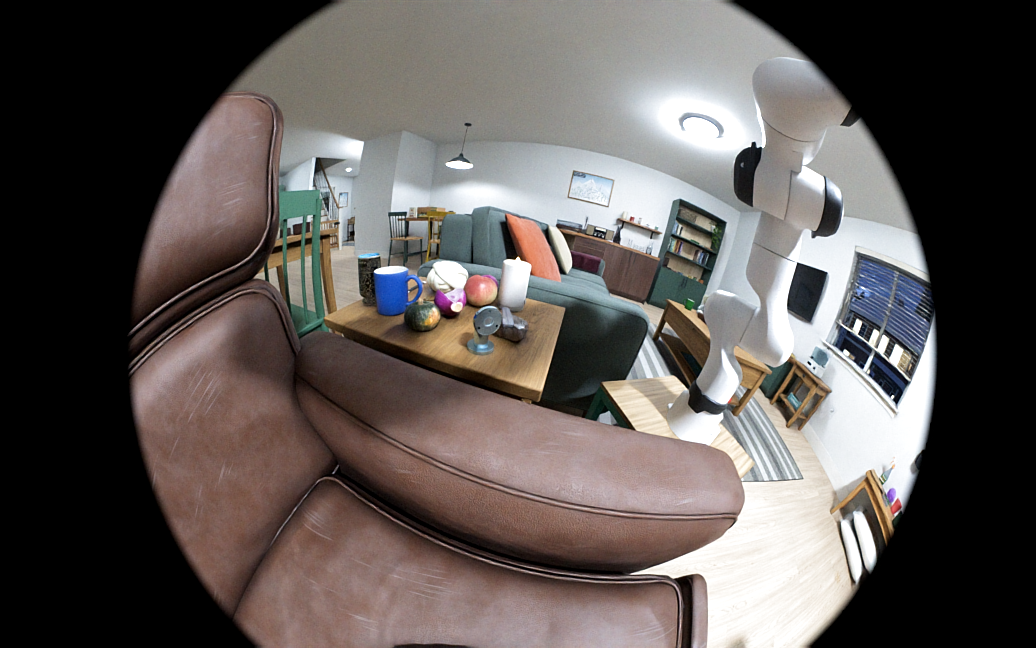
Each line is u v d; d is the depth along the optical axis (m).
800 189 0.103
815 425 0.964
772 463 0.826
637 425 0.529
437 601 0.127
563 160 3.017
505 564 0.200
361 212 3.032
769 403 1.501
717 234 2.818
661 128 1.439
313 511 0.156
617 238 3.271
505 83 1.201
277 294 0.172
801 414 1.120
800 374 1.149
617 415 0.592
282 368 0.177
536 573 0.194
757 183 0.164
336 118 1.145
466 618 0.117
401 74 0.783
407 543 0.184
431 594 0.133
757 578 0.274
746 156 0.152
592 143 2.491
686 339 1.505
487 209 0.772
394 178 2.655
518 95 1.439
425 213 3.101
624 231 3.425
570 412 1.083
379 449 0.180
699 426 0.468
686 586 0.171
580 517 0.162
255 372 0.132
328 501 0.181
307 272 2.361
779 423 1.220
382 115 1.525
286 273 0.357
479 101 1.581
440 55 0.647
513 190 3.460
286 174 2.224
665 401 0.637
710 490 0.162
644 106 1.158
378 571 0.133
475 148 3.115
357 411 0.188
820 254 0.973
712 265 2.995
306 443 0.201
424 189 3.491
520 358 0.386
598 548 0.160
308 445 0.204
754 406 1.397
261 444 0.127
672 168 2.372
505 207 3.648
